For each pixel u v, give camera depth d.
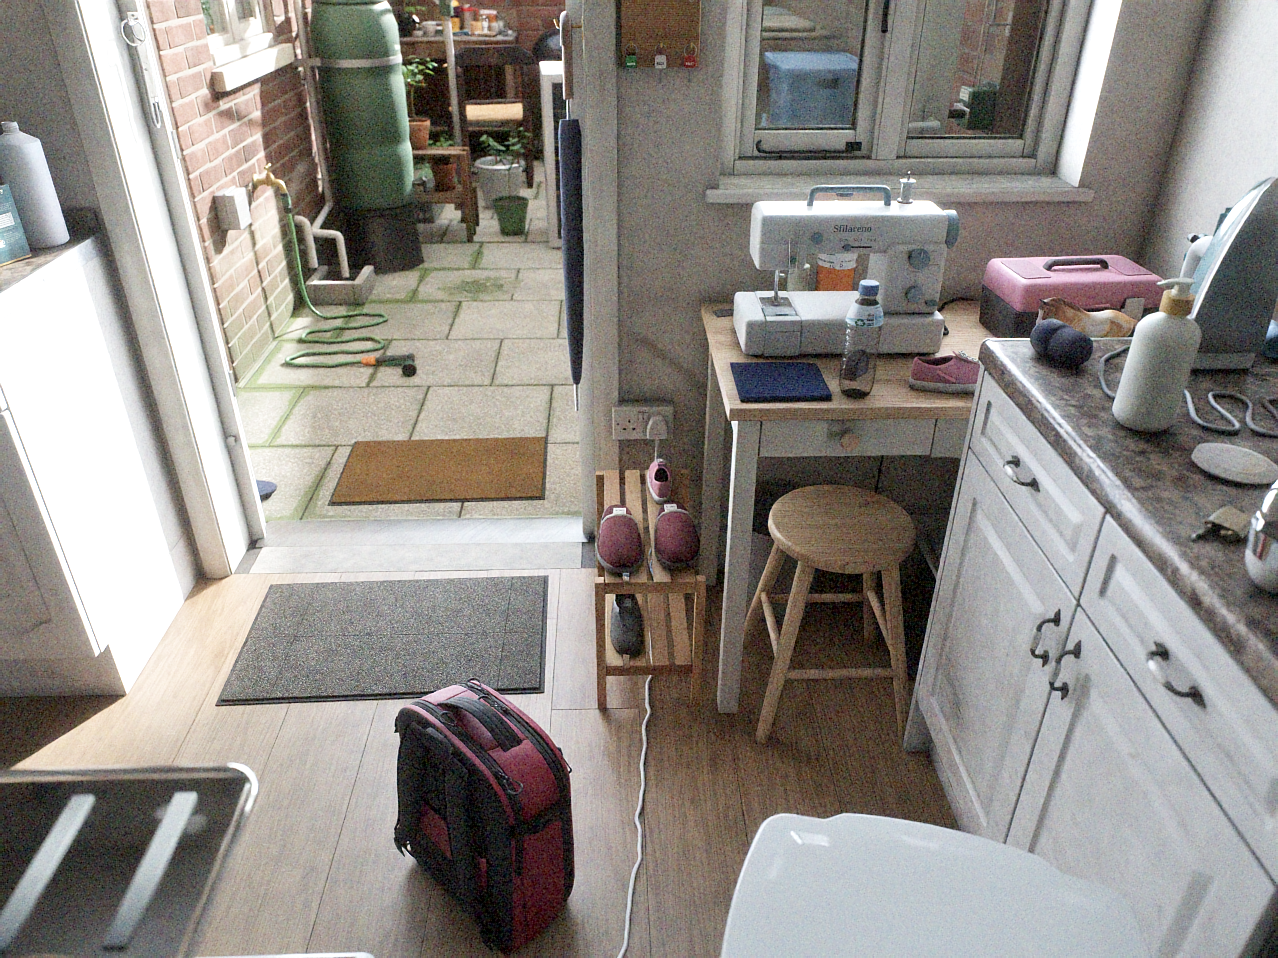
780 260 1.767
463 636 2.259
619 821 1.807
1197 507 1.080
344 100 4.191
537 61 6.285
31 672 2.052
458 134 5.143
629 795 1.861
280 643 2.234
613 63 1.867
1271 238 1.298
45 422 1.804
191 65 3.139
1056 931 0.963
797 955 0.940
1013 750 1.426
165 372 2.171
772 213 1.741
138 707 2.063
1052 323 1.435
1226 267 1.317
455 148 4.922
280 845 1.757
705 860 1.733
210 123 3.288
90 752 1.951
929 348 1.837
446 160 5.096
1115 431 1.241
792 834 1.069
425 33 6.431
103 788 0.752
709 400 2.174
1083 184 2.038
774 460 2.364
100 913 0.658
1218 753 0.952
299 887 1.681
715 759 1.942
